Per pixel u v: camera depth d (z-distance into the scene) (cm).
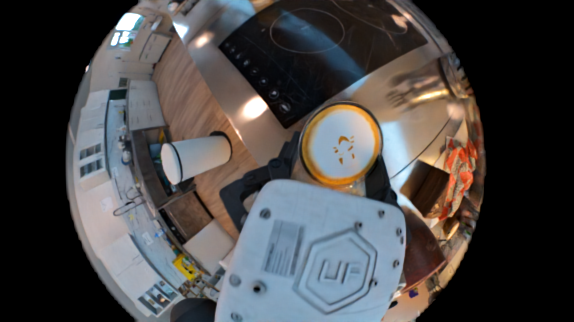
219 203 165.2
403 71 9.3
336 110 8.3
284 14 12.6
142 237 86.1
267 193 5.9
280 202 5.5
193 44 21.5
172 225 111.8
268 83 18.9
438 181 8.0
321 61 14.9
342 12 8.5
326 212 5.0
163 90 160.6
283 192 5.9
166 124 174.7
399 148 14.3
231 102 22.8
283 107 19.3
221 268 231.3
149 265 57.8
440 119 7.2
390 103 13.0
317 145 9.9
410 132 12.5
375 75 12.5
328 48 13.5
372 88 13.6
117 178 82.4
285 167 8.7
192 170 84.0
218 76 22.1
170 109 159.9
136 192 109.9
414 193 14.0
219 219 179.2
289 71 17.2
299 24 13.0
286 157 9.0
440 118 7.1
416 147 12.4
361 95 14.8
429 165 11.2
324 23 11.4
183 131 156.0
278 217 5.1
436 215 7.0
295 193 5.8
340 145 9.4
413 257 9.1
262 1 11.9
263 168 9.4
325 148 9.9
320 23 11.7
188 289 146.4
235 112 23.1
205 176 160.0
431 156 10.6
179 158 70.7
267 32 15.4
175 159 67.4
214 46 20.0
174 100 150.4
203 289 179.5
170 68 140.0
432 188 9.3
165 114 170.3
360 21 8.1
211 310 5.6
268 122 21.5
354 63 13.0
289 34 14.5
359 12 6.7
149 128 130.0
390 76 11.2
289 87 18.1
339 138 9.2
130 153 104.3
